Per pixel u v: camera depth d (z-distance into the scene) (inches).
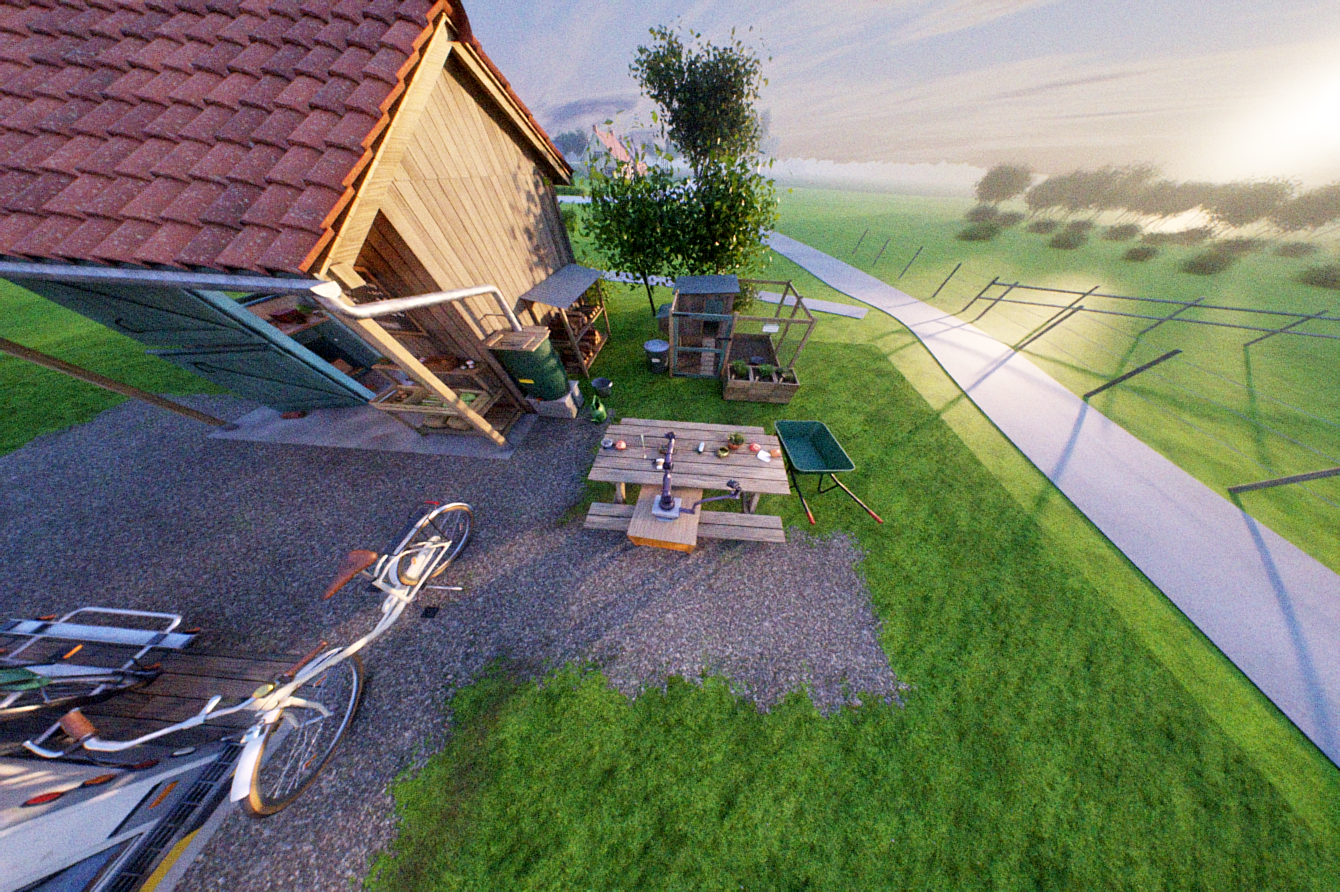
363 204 56.18
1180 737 64.90
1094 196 1004.14
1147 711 67.91
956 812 56.13
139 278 47.07
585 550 91.07
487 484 107.93
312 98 55.55
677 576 86.33
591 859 50.94
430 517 73.05
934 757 61.33
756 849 52.29
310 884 48.28
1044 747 63.00
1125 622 81.56
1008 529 101.88
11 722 60.33
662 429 95.89
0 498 96.88
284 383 118.45
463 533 93.71
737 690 68.05
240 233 48.56
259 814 43.52
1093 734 64.76
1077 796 58.13
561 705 65.12
